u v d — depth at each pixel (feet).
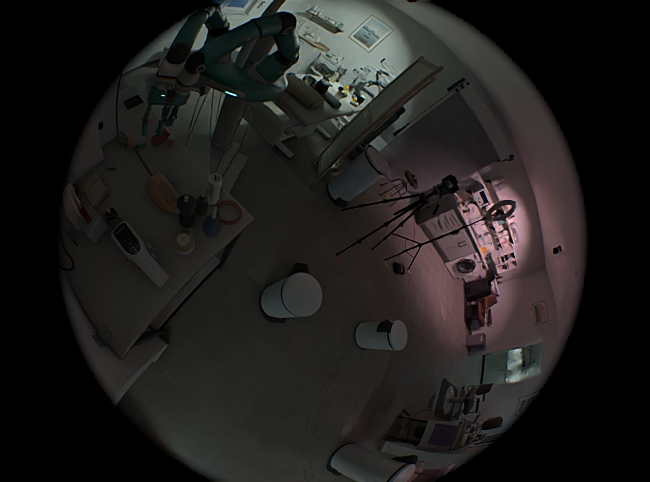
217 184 1.626
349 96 7.110
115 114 0.964
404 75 3.761
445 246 11.658
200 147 3.795
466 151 8.202
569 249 3.625
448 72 6.320
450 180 4.049
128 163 1.350
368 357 5.431
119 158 1.273
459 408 8.075
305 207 6.160
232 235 1.914
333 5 5.437
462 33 2.606
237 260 4.221
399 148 10.035
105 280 0.976
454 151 8.569
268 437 2.874
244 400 3.062
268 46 2.141
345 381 4.632
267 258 4.711
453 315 10.880
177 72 0.873
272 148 6.250
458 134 7.863
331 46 7.831
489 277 12.887
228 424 2.596
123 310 1.021
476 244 10.214
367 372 5.182
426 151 9.393
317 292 3.559
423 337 7.714
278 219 5.347
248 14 4.837
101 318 0.833
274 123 4.192
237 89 2.072
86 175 0.928
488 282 12.969
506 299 11.326
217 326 3.426
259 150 5.849
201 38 4.477
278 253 4.956
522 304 9.665
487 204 9.239
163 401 2.062
